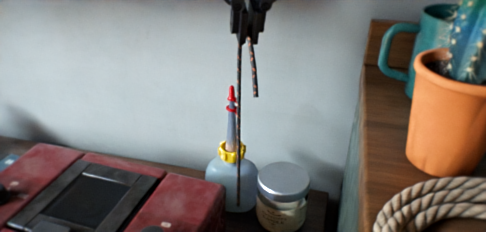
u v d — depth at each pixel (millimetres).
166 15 605
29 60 719
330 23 549
